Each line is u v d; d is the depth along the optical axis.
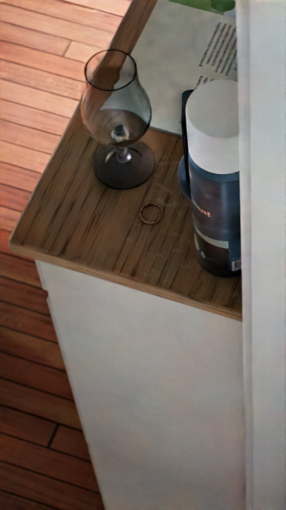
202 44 1.207
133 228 1.101
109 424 1.376
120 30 1.220
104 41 2.387
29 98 2.313
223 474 1.388
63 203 1.114
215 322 1.099
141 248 1.091
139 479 1.489
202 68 1.192
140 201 1.116
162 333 1.151
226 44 1.208
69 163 1.136
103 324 1.175
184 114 1.015
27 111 2.297
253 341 0.879
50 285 1.144
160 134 1.155
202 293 1.068
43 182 1.125
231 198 0.975
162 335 1.154
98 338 1.204
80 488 1.921
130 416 1.338
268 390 0.935
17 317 2.074
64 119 2.289
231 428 1.277
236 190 0.968
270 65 0.629
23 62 2.357
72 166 1.135
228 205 0.982
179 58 1.198
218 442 1.318
